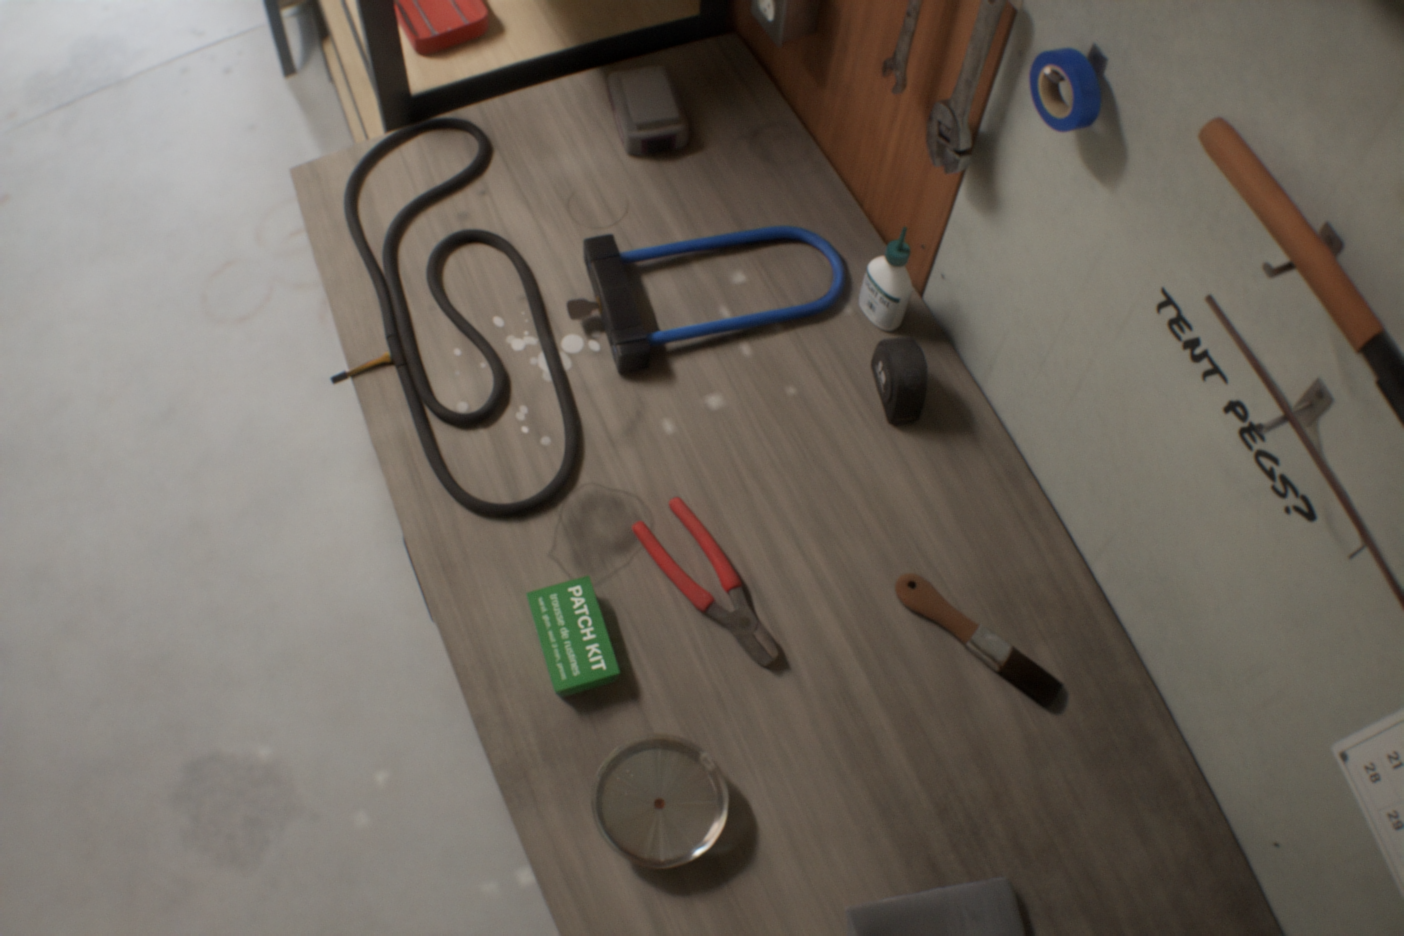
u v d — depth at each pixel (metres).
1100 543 0.990
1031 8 0.795
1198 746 0.926
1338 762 0.732
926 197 1.070
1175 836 0.895
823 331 1.121
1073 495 1.008
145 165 2.379
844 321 1.128
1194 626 0.882
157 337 2.154
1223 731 0.881
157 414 2.069
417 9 1.302
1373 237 0.563
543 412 1.064
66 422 2.052
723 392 1.083
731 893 0.867
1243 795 0.875
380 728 1.812
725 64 1.300
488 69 1.254
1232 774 0.884
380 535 1.975
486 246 1.154
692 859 0.850
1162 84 0.693
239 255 2.257
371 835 1.727
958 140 0.913
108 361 2.123
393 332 1.087
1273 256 0.655
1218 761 0.900
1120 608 0.990
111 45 2.590
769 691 0.948
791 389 1.088
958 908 0.834
